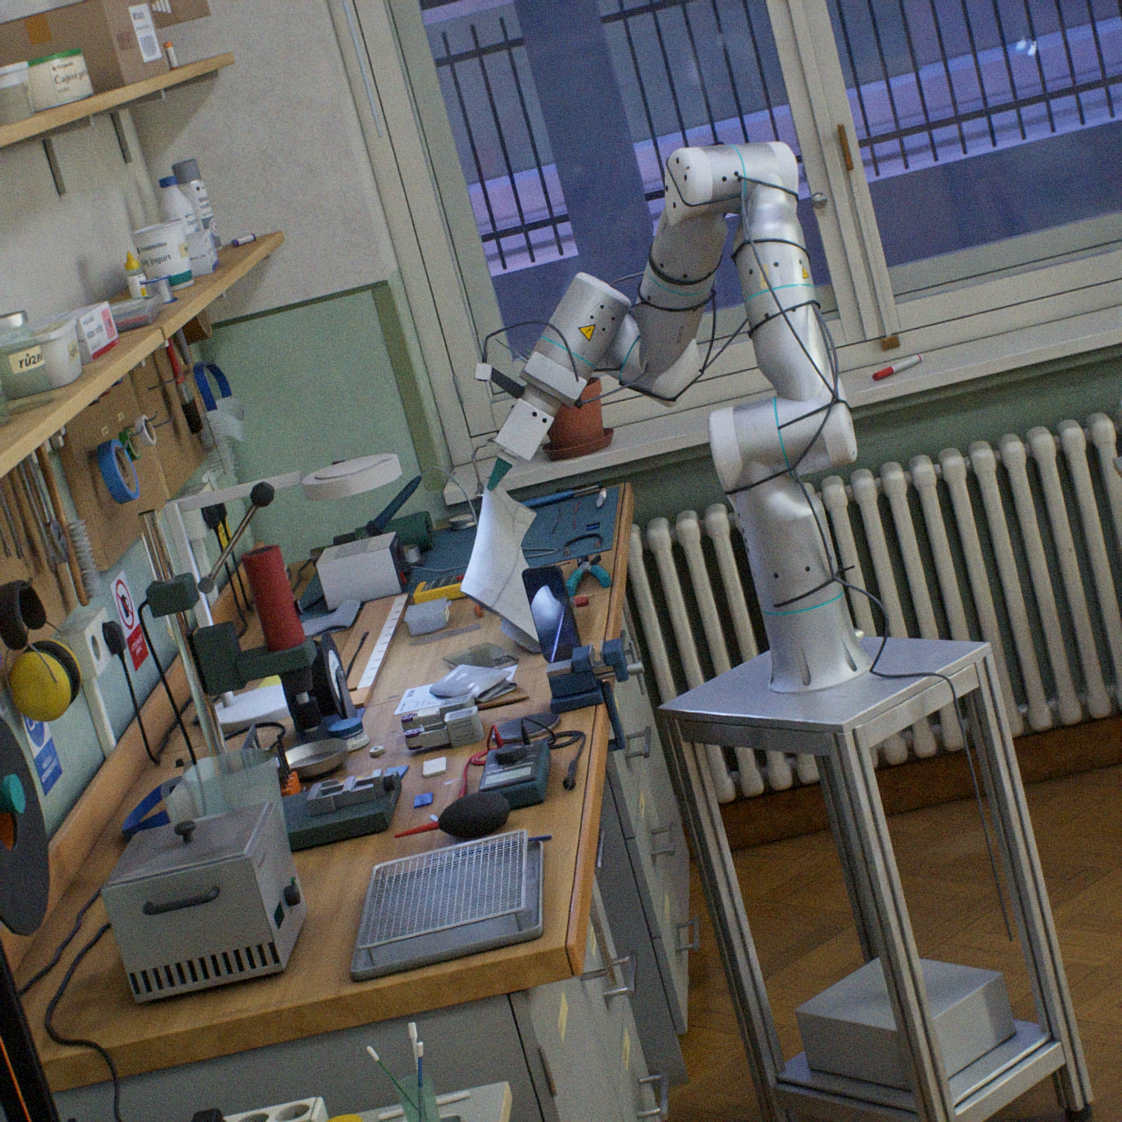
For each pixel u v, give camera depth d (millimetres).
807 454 3873
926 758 5611
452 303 5496
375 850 3453
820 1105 4106
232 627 3552
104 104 4001
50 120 3672
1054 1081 4121
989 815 5483
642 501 5517
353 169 5240
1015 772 3999
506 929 3046
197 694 3559
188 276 4554
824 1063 4152
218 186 5261
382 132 5419
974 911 5020
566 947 2962
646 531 5532
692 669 5455
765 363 3909
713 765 5503
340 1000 2989
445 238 5465
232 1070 3028
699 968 5093
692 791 4074
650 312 4134
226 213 5273
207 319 5090
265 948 3080
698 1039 4778
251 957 3126
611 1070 3541
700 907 5399
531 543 4955
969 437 5451
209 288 4431
